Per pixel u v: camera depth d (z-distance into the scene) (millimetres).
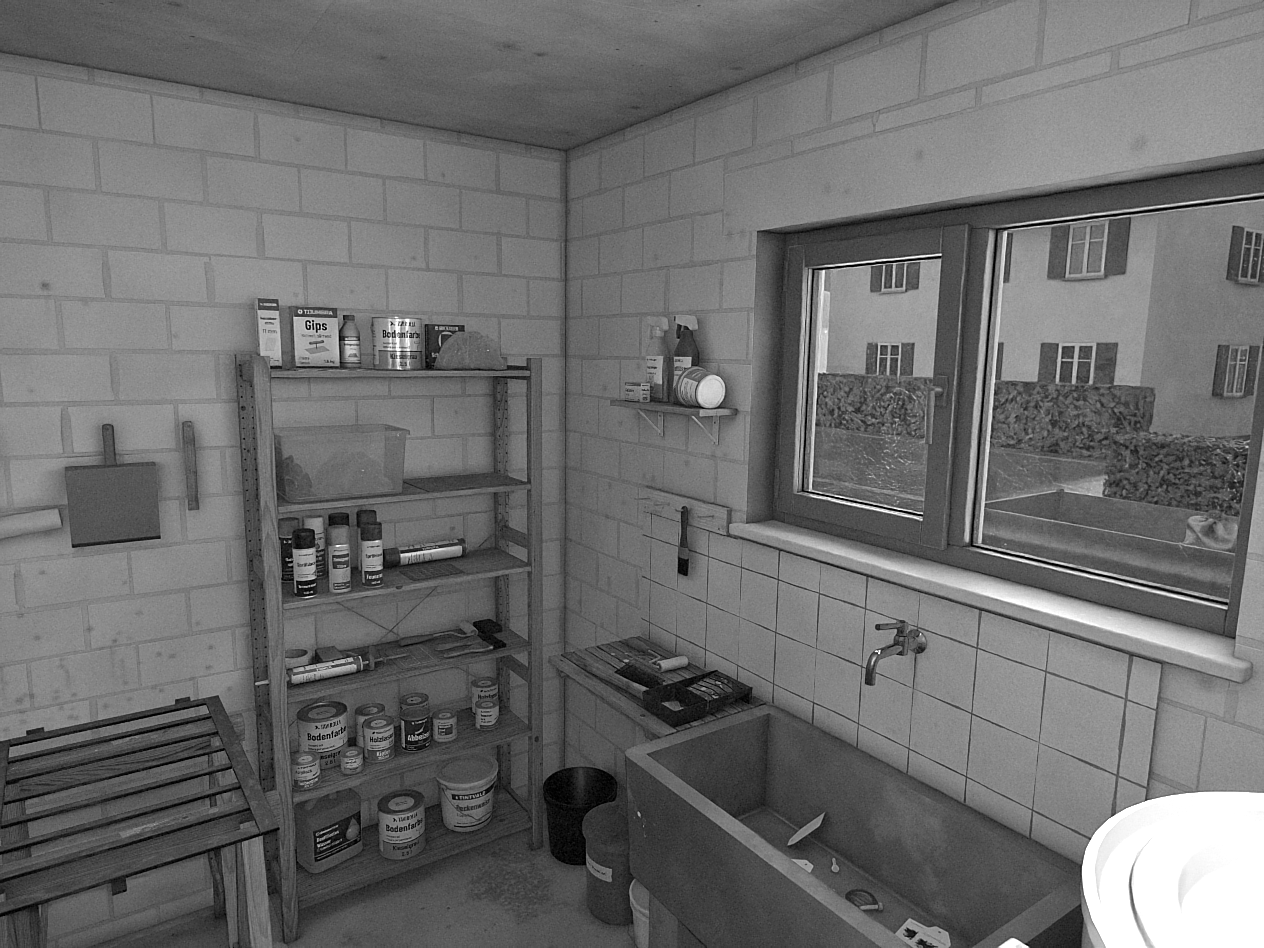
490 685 2966
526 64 2083
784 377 2265
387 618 2839
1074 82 1488
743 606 2339
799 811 2130
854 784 1973
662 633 2686
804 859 2006
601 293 2863
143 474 2304
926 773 1855
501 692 3095
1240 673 1303
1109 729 1509
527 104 2424
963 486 1851
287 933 2466
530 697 2864
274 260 2482
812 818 2092
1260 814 149
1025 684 1640
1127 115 1418
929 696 1833
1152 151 1389
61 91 2136
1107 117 1445
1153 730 1446
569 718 3293
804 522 2272
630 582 2843
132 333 2298
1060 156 1517
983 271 1773
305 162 2494
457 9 1750
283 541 2525
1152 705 1444
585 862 2861
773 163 2128
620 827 2598
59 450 2237
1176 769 1428
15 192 2111
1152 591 1540
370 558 2487
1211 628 1459
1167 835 142
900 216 1932
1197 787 1404
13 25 1881
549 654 3245
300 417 2585
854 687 2015
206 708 2542
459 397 2882
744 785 2184
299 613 2665
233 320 2439
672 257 2512
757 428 2297
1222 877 141
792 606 2174
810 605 2119
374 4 1731
